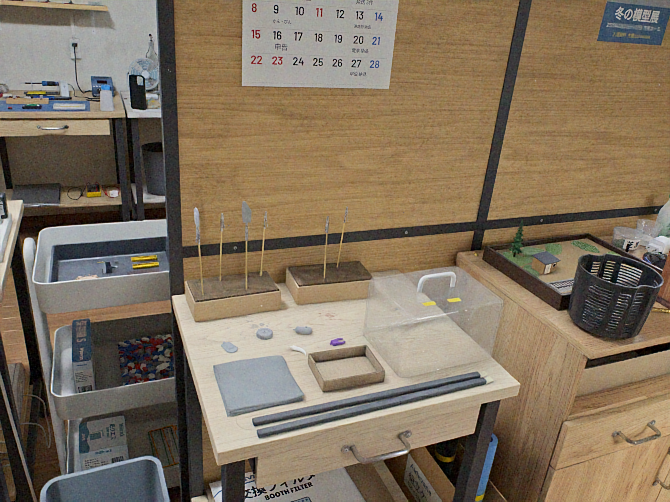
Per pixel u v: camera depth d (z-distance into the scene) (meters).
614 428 1.155
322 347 1.012
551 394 1.121
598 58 1.304
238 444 0.782
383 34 1.075
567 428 1.092
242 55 0.992
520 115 1.287
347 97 1.107
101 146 3.079
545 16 1.202
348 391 0.906
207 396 0.867
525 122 1.301
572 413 1.111
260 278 1.137
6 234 1.292
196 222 0.990
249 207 1.126
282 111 1.069
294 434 0.808
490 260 1.319
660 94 1.428
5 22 2.679
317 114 1.098
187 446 1.285
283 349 0.997
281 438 0.800
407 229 1.296
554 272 1.256
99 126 2.539
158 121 3.138
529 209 1.421
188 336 1.010
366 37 1.065
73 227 1.374
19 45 2.740
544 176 1.394
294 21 1.002
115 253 1.389
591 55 1.293
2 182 2.965
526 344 1.176
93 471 1.166
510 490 1.270
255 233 1.155
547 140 1.349
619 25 1.287
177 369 1.219
